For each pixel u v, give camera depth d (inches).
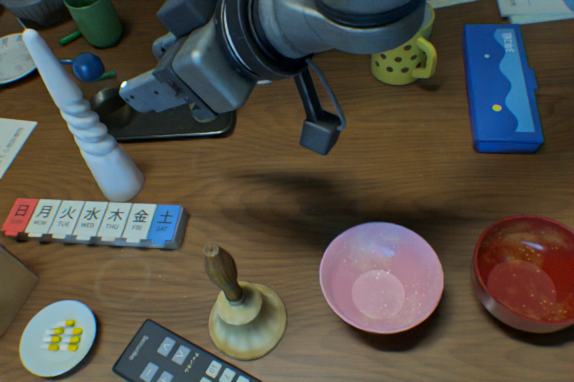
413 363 19.08
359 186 23.94
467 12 30.30
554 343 18.96
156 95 15.03
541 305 19.23
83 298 22.09
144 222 22.89
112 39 31.34
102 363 20.34
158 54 17.06
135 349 19.66
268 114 27.22
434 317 20.00
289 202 23.83
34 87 30.52
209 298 21.47
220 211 23.95
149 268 22.60
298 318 20.56
